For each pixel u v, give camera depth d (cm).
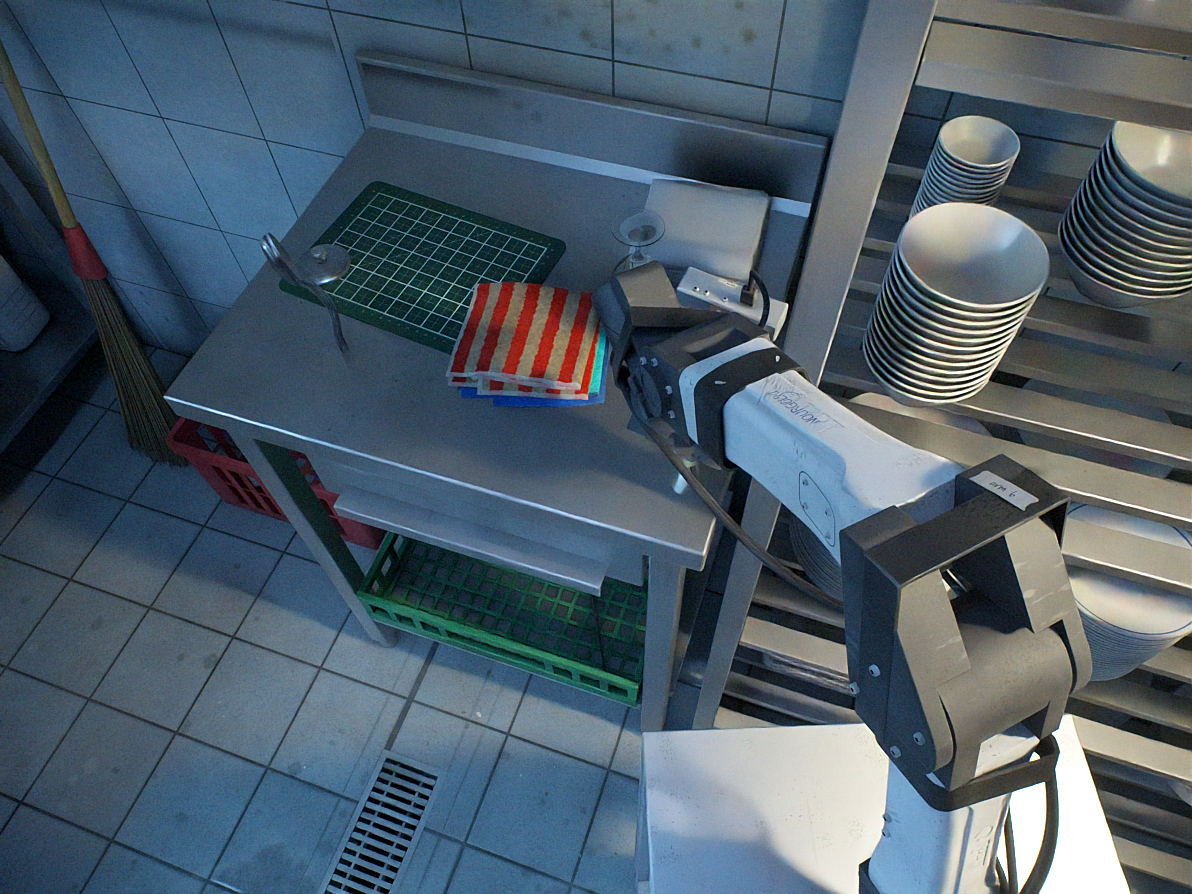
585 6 101.7
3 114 157.1
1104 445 78.6
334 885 150.9
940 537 36.0
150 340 212.7
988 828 46.0
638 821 104.8
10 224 189.0
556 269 106.7
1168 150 79.1
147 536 185.6
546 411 94.9
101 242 182.4
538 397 94.7
